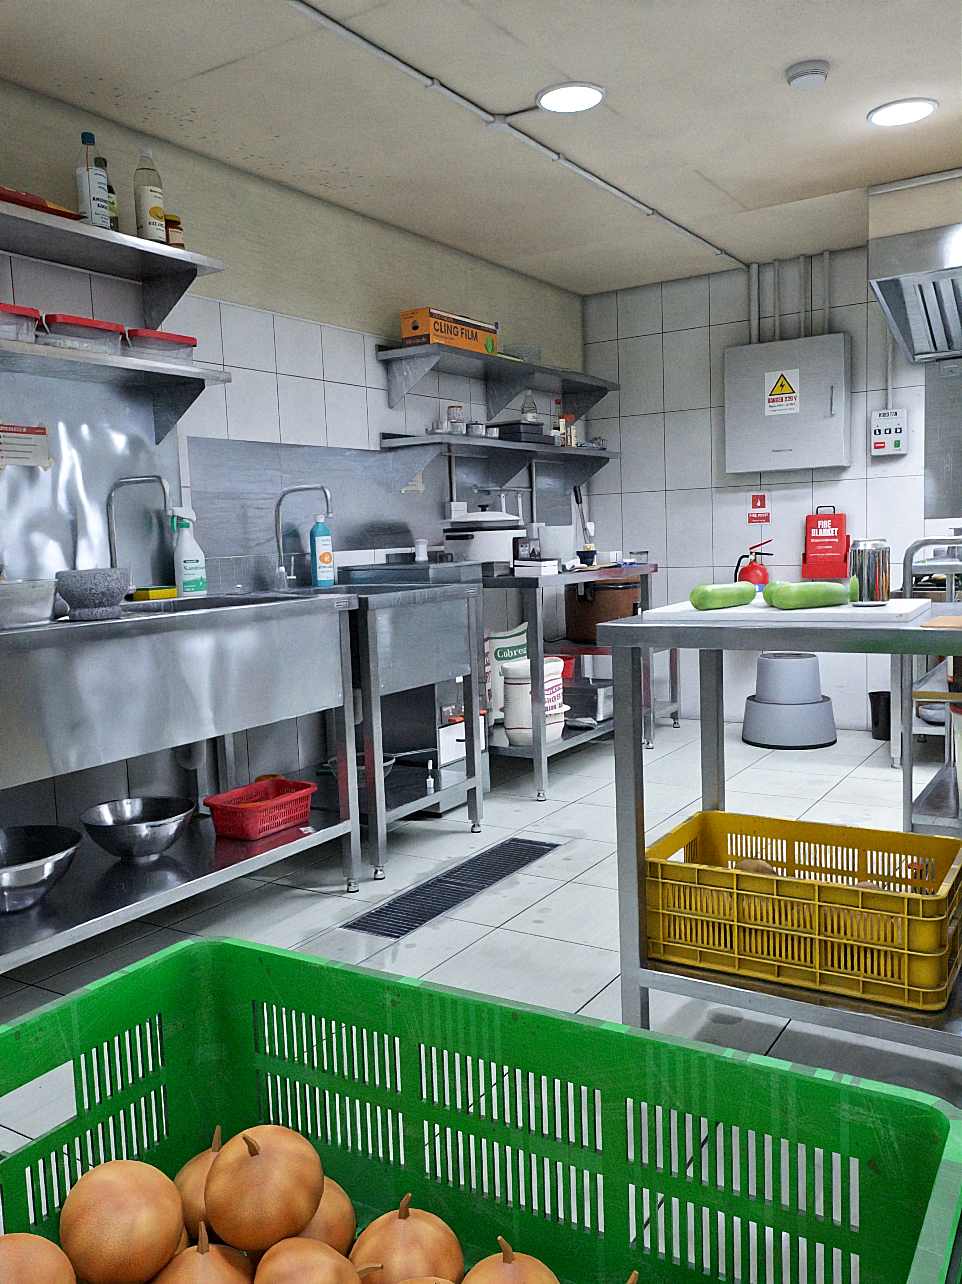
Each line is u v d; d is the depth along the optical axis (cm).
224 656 258.5
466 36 264.6
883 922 173.8
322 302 387.8
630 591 507.2
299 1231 69.1
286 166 350.7
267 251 363.5
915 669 491.5
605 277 522.2
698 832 221.9
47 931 222.5
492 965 249.4
